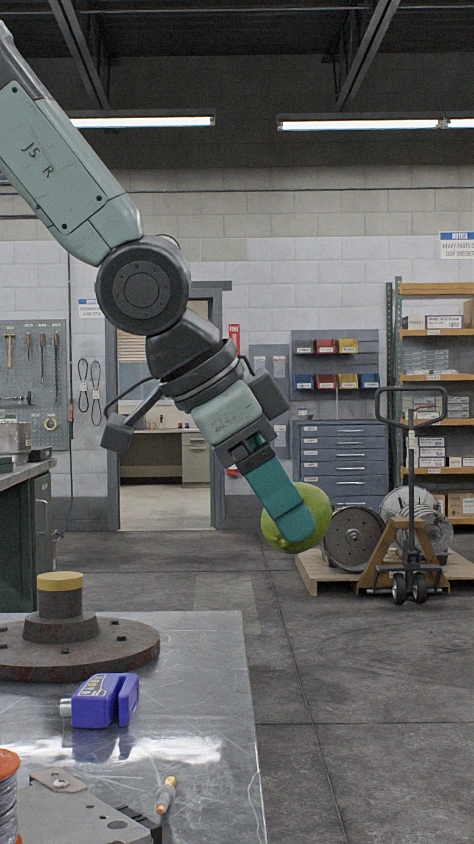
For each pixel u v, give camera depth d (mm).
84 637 1207
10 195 8309
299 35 7805
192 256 8321
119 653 1160
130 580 6177
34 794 682
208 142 8285
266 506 751
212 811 768
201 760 875
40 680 1115
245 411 732
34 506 4100
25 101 685
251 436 822
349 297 8329
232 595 5675
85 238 713
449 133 8273
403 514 6187
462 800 2797
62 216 708
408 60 8252
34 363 8337
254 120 8276
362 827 2631
